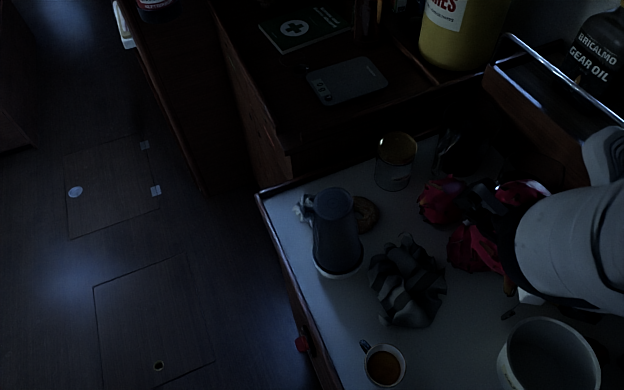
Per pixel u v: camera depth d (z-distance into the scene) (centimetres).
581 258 19.5
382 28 110.5
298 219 87.7
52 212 197.6
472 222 39.7
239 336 158.5
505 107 88.9
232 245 182.5
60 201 201.4
